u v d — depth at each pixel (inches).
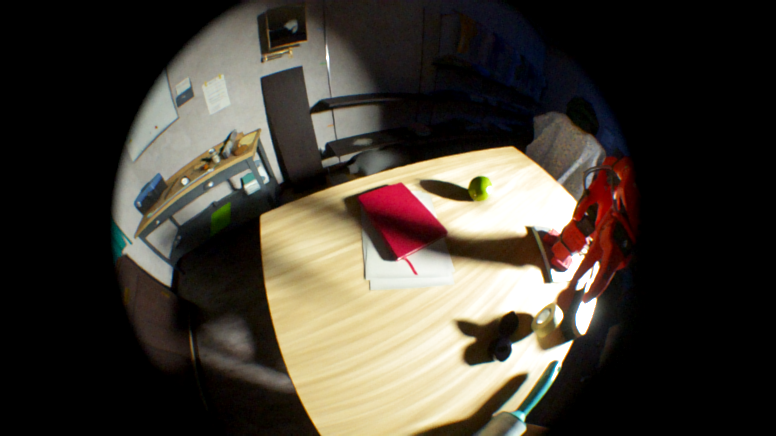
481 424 3.76
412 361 6.83
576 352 19.57
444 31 36.81
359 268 10.13
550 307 6.23
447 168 16.89
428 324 8.01
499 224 12.15
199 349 24.87
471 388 5.45
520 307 7.90
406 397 5.61
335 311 8.51
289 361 6.56
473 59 50.74
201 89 21.67
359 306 8.72
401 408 5.21
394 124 69.00
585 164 15.50
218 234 41.11
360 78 47.43
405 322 8.14
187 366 16.14
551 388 16.09
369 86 51.22
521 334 6.80
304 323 7.99
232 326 32.69
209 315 32.94
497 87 68.79
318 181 66.05
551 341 5.83
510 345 6.03
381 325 8.08
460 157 18.69
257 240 51.25
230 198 51.88
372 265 10.19
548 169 25.05
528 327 6.96
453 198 13.93
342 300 8.91
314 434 17.76
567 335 5.37
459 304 8.57
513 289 8.73
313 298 8.92
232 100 31.86
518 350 6.22
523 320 7.33
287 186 67.15
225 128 36.93
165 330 15.28
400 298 8.98
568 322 5.72
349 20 27.44
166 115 17.02
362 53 39.65
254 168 35.26
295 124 47.86
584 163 15.65
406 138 62.84
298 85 39.38
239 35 15.95
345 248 10.99
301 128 49.78
